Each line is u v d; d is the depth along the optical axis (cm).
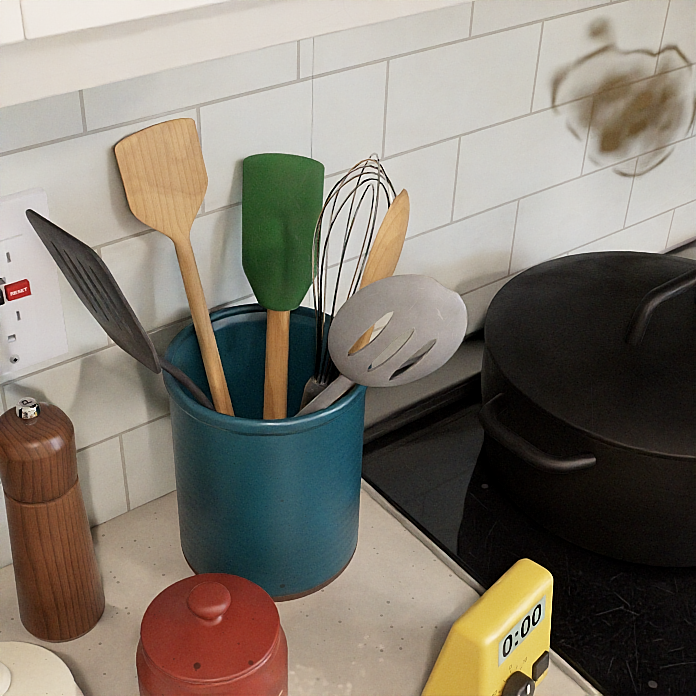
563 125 90.4
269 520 69.2
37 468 62.8
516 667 65.3
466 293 93.5
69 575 68.2
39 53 27.1
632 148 98.1
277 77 70.1
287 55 69.8
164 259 71.7
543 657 67.7
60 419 63.8
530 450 71.7
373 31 73.1
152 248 70.6
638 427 71.0
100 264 52.1
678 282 76.9
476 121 83.7
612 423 71.4
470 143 84.5
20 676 58.7
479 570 76.8
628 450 70.4
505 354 77.7
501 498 82.9
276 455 66.1
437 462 86.1
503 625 62.4
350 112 75.4
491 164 87.2
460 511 81.6
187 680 58.9
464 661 62.8
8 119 60.3
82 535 67.9
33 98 27.6
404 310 56.4
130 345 59.4
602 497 73.7
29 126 61.2
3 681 56.3
